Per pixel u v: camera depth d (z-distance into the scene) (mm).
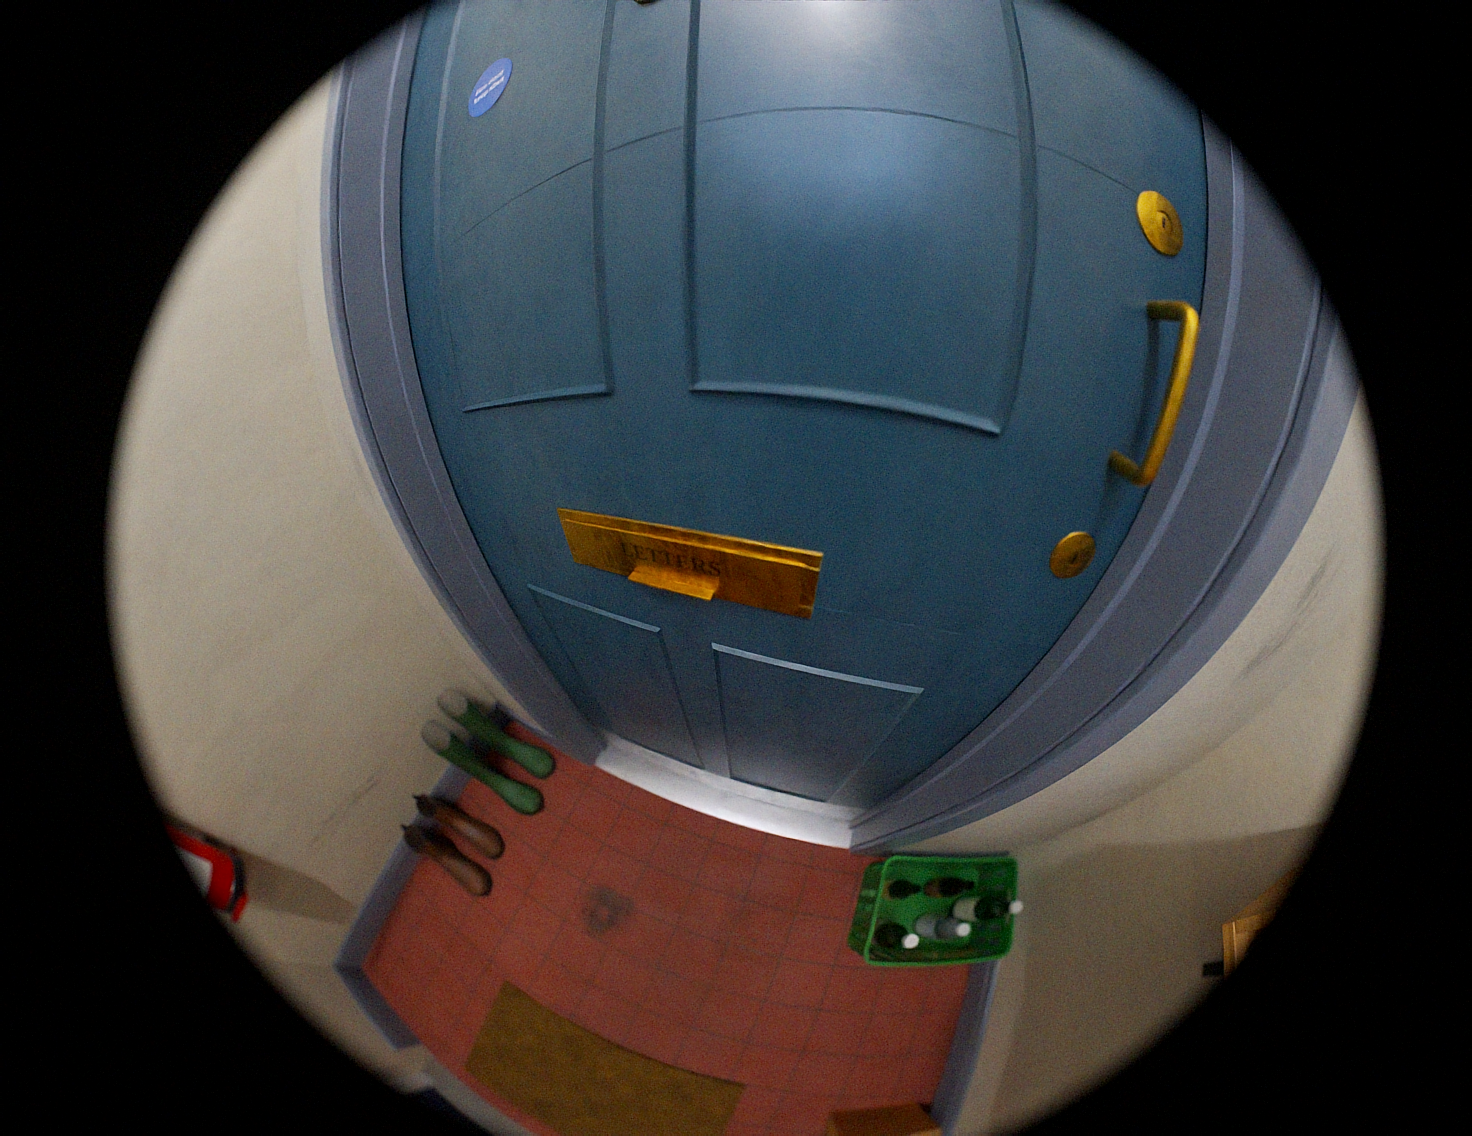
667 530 319
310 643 336
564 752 949
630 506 321
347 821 309
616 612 444
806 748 532
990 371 159
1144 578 149
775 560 296
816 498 257
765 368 209
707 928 553
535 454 319
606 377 239
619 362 233
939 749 428
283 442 229
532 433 302
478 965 286
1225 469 65
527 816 754
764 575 310
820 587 308
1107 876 210
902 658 331
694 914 586
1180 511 111
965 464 202
